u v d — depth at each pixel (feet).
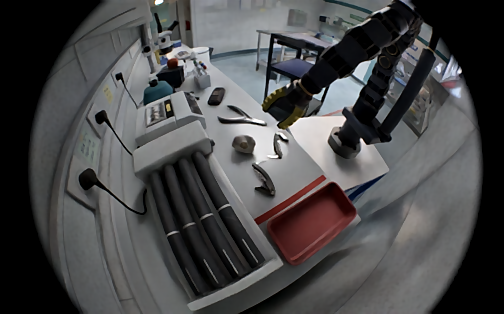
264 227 1.189
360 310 0.400
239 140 1.447
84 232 0.415
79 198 0.457
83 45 0.500
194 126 1.240
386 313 0.254
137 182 1.306
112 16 0.427
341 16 8.730
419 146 1.947
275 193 1.356
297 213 1.258
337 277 0.941
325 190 1.365
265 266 0.754
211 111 1.922
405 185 1.396
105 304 0.258
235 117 1.870
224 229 1.005
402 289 0.302
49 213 0.228
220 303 0.830
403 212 0.942
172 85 2.180
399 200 1.242
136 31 3.788
